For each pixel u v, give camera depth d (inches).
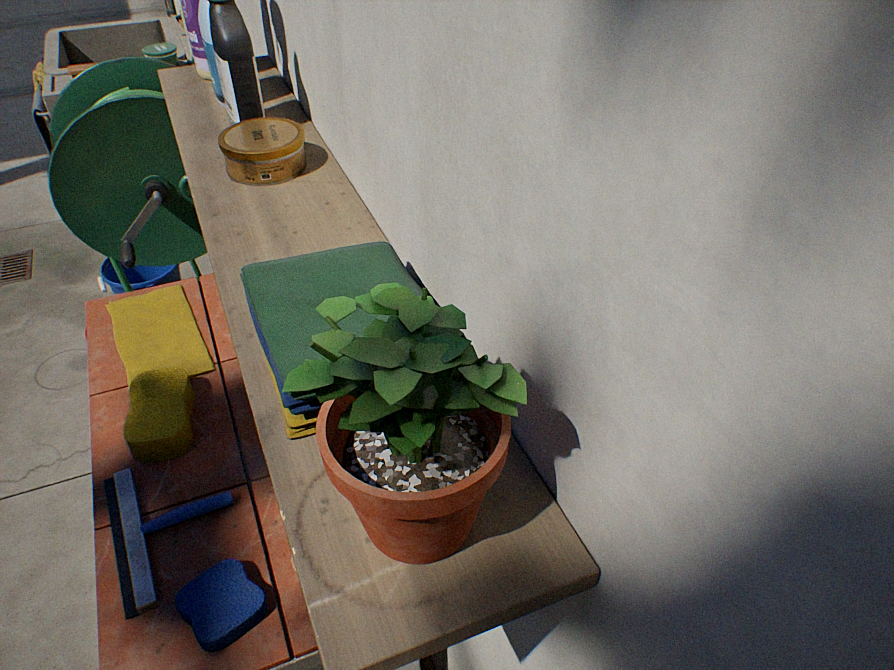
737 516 13.14
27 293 115.41
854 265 9.36
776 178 10.22
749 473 12.50
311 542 20.06
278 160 35.47
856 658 11.19
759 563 12.89
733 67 10.44
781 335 10.92
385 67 26.20
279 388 22.70
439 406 15.37
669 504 15.30
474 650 37.78
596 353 16.63
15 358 103.29
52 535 80.30
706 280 12.25
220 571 37.29
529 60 16.04
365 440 18.75
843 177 9.17
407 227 28.94
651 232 13.38
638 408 15.48
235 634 35.24
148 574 37.66
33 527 81.12
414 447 16.02
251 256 31.17
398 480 17.70
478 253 22.16
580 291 16.59
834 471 10.62
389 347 15.20
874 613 10.60
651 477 15.72
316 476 21.86
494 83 18.02
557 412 19.61
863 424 9.89
